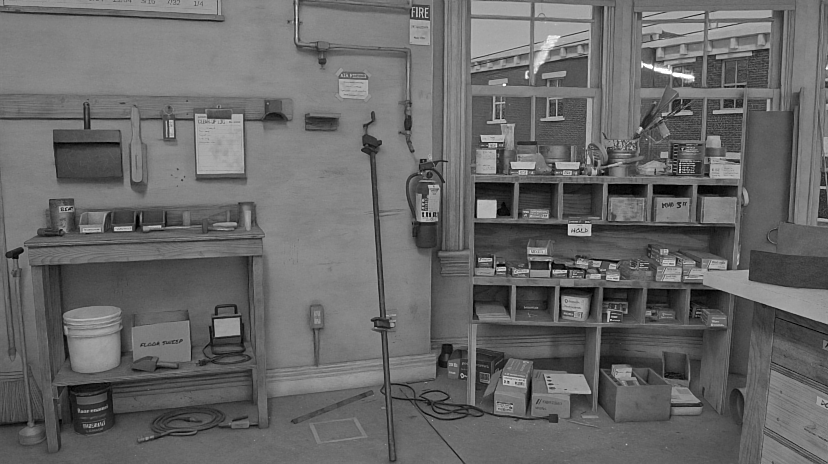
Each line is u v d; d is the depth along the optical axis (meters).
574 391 2.904
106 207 2.814
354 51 3.088
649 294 3.179
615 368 3.024
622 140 2.930
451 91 3.511
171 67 2.828
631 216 2.826
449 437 2.713
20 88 2.639
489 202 2.927
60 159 2.677
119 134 2.703
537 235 3.196
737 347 3.426
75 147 2.698
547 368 3.591
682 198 2.798
